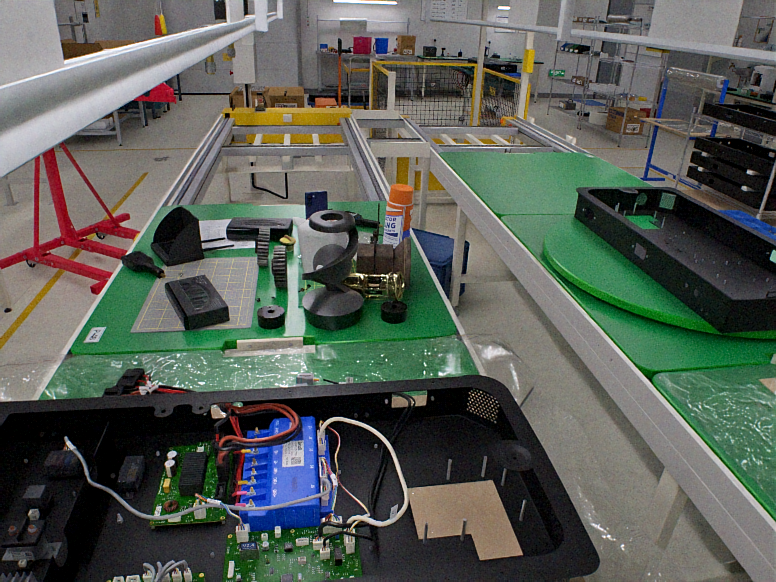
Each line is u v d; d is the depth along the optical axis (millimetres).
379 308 1540
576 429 2318
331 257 1368
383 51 9943
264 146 3405
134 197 4845
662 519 1265
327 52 9945
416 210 4749
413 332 1433
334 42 10435
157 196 4885
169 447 1009
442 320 1492
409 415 1091
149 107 8032
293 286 1641
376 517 901
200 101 9659
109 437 973
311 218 1344
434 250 3162
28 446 1007
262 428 1081
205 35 857
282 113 4245
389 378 1253
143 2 9641
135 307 1499
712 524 1057
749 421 1148
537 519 906
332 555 821
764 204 3998
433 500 940
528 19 2470
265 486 906
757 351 1399
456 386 1062
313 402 1070
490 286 3497
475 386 1064
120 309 1486
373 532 875
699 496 1094
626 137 8037
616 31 11080
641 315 1523
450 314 1538
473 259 3863
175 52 646
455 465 1012
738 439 1097
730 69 11605
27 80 284
